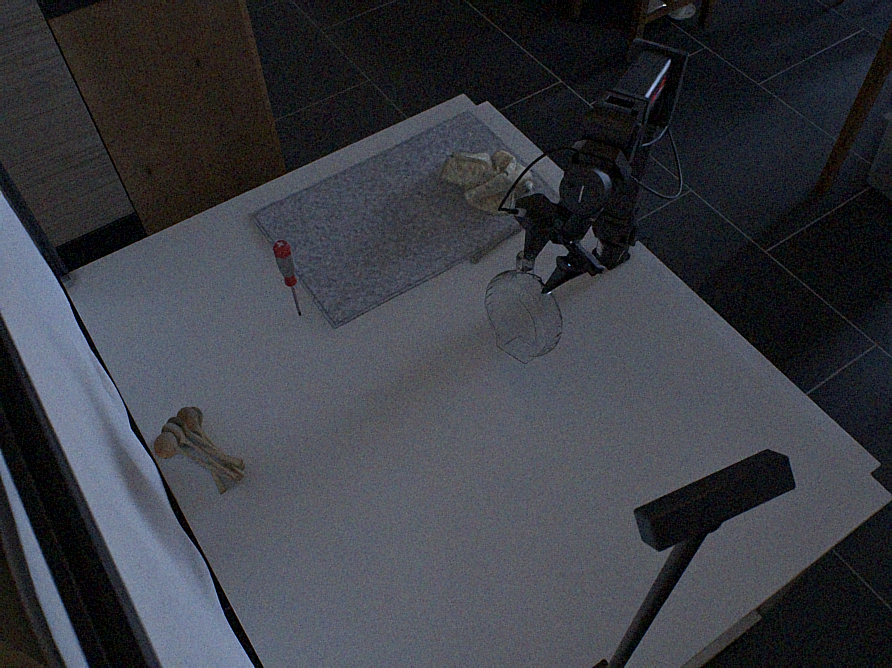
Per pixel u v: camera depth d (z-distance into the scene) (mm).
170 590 684
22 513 373
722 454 1369
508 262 1611
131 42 2242
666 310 1540
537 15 3438
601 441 1385
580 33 3365
